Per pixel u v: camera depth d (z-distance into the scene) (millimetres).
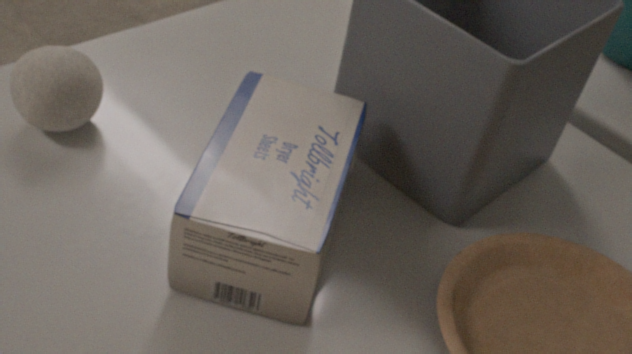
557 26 667
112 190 611
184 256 525
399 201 655
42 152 628
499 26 705
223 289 537
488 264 609
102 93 641
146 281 554
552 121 657
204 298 549
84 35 2391
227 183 529
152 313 536
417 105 607
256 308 543
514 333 572
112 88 699
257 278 522
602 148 752
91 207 595
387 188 664
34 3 2464
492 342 563
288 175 544
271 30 806
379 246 614
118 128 663
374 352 543
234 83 733
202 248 516
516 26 694
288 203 525
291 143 569
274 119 585
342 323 556
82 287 543
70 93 608
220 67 747
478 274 602
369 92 638
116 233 581
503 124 573
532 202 681
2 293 530
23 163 617
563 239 633
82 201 598
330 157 565
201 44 768
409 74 600
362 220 632
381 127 645
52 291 537
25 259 552
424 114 606
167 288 553
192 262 527
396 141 639
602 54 876
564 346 571
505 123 575
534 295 600
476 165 595
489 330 571
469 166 597
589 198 697
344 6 863
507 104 558
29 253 556
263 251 505
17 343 505
